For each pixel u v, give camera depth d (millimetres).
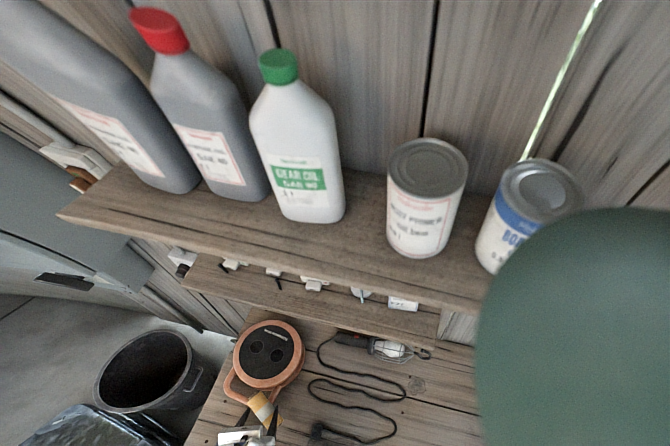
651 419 163
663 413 162
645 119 437
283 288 831
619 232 238
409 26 409
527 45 397
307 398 1122
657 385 166
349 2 403
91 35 542
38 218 853
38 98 685
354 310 810
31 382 1955
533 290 223
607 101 428
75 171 767
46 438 1528
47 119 727
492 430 193
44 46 416
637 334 178
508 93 449
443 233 500
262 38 464
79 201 567
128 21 504
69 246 909
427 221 458
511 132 495
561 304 207
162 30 377
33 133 777
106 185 586
